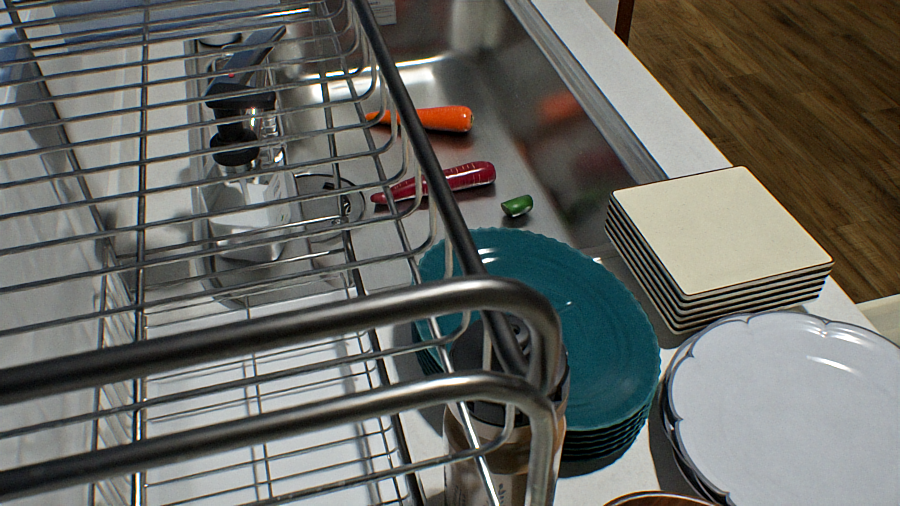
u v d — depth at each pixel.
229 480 0.587
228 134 0.697
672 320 0.663
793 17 2.955
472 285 0.133
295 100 1.319
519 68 1.174
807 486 0.548
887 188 2.200
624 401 0.571
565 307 0.655
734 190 0.753
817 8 3.010
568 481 0.589
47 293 0.516
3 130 0.309
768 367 0.631
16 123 0.516
